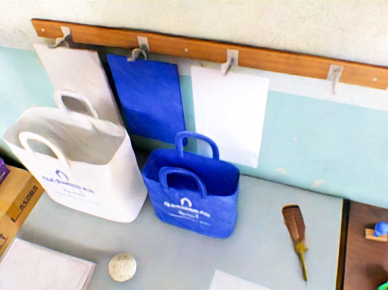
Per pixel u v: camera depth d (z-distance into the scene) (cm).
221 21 65.8
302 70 66.6
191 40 70.2
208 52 71.0
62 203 101.7
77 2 74.0
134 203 94.6
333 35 60.2
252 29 64.9
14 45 93.5
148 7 68.9
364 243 88.9
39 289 85.7
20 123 87.5
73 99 95.5
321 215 95.0
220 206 77.6
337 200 97.4
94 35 78.1
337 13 56.8
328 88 69.7
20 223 155.8
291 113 78.9
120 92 86.1
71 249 94.4
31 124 91.5
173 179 95.8
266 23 62.9
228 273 87.0
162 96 82.0
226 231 89.3
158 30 72.8
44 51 83.5
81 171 78.0
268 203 98.7
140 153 114.0
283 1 58.4
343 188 94.7
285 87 73.4
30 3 78.8
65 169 80.4
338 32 59.4
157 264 90.0
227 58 70.4
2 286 86.8
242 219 96.2
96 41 79.4
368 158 81.9
